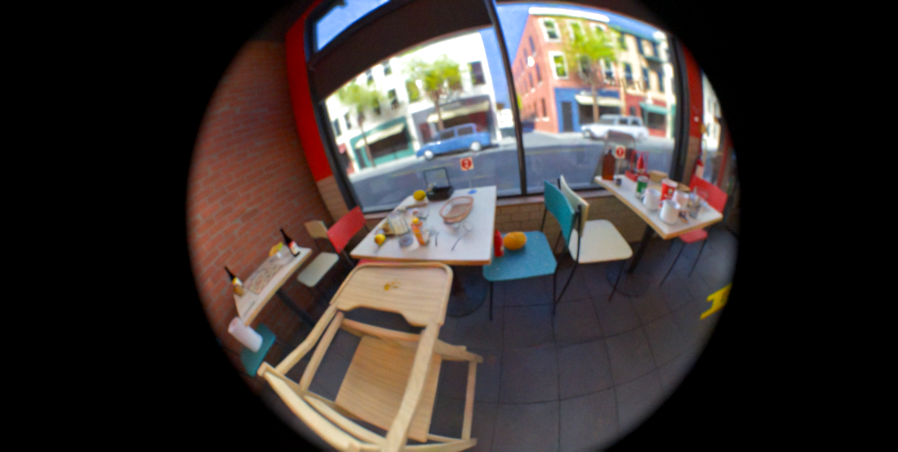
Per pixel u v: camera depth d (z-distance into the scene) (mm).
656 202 490
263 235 853
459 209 931
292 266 706
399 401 286
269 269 695
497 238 889
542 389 532
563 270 1225
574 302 950
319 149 1270
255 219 784
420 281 522
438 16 679
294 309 788
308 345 283
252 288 509
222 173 439
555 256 1384
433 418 473
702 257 567
